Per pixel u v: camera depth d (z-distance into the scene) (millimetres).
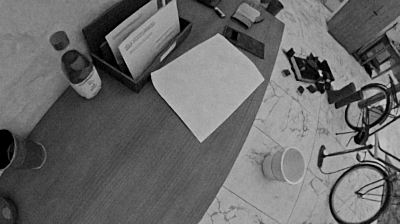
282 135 1277
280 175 955
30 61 263
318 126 1324
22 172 323
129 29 353
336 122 1354
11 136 272
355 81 1628
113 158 348
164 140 365
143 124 375
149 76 396
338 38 1858
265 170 1133
